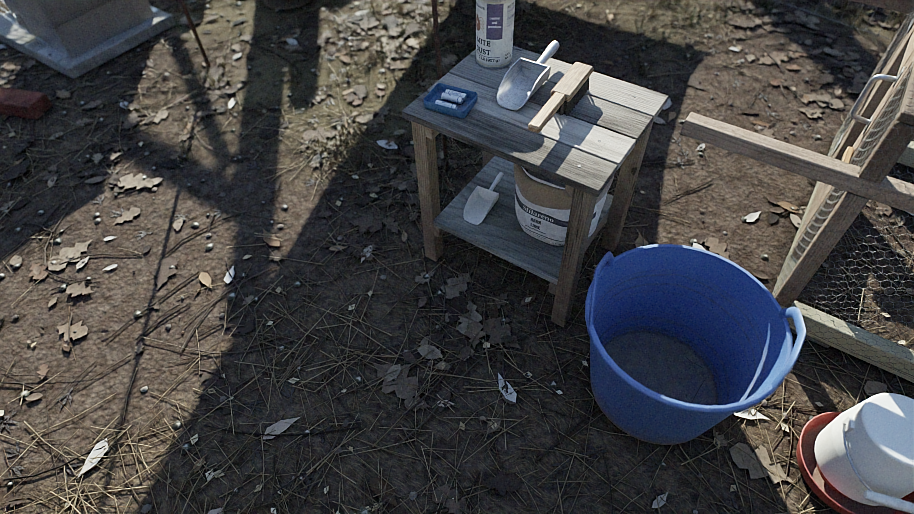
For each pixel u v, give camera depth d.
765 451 1.251
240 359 1.435
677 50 2.292
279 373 1.408
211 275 1.621
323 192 1.826
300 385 1.390
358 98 2.143
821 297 1.513
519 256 1.408
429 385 1.373
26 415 1.361
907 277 1.548
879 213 1.691
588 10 2.529
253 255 1.665
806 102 2.048
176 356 1.453
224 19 2.573
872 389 1.335
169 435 1.313
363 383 1.389
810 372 1.374
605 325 1.367
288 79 2.237
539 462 1.253
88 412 1.361
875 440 1.042
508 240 1.443
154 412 1.355
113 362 1.447
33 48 2.354
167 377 1.414
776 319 1.148
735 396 1.229
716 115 2.024
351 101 2.133
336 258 1.649
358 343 1.462
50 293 1.596
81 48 2.305
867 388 1.337
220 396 1.371
